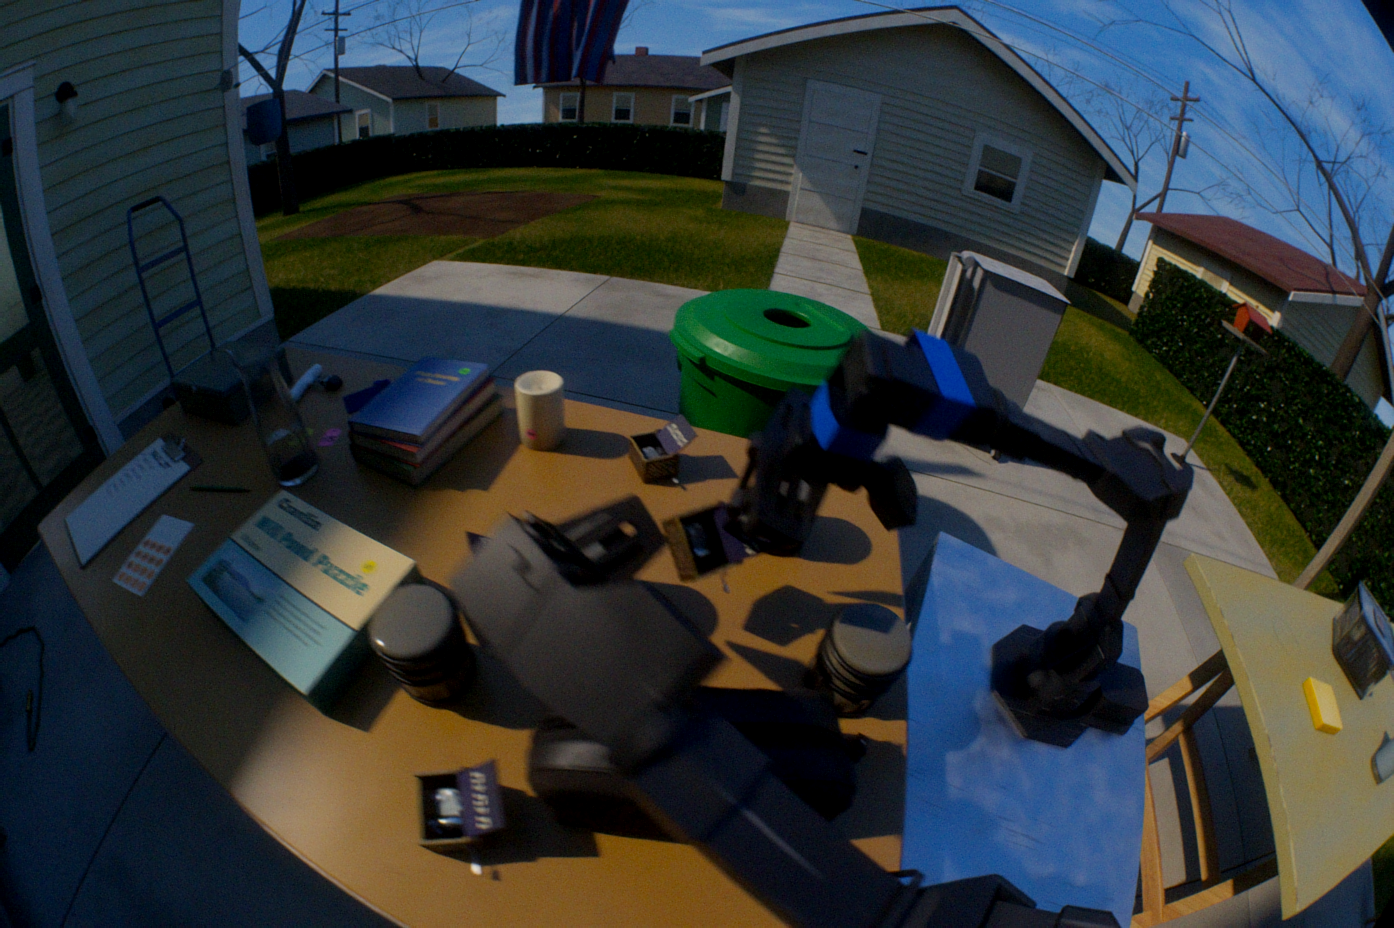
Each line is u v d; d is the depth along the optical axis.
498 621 0.197
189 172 1.503
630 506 0.346
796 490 0.374
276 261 4.288
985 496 1.948
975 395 0.297
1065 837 0.388
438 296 3.225
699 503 0.677
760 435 0.446
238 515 0.563
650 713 0.173
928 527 1.767
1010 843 0.398
